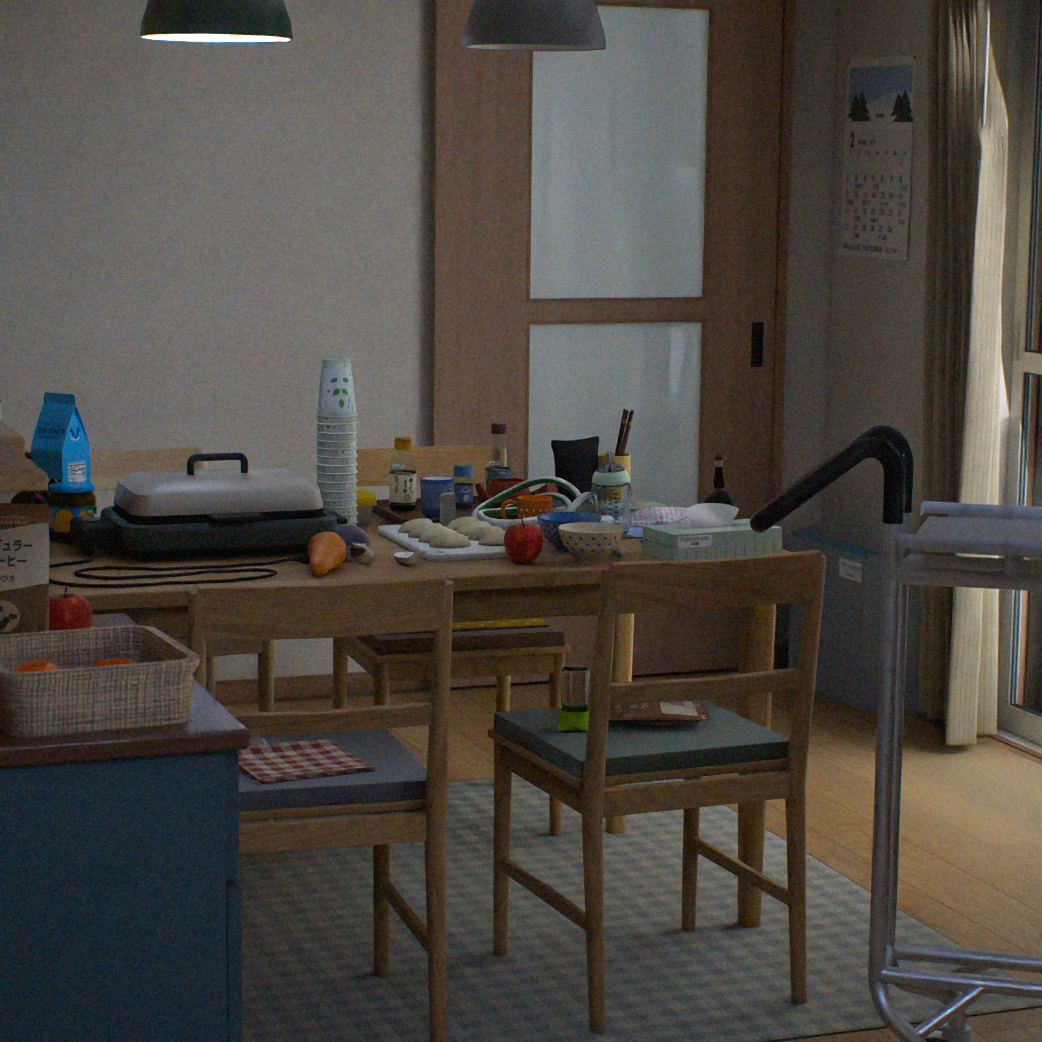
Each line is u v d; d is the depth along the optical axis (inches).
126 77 234.65
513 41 168.96
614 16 249.91
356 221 244.77
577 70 249.36
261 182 240.79
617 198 252.97
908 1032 132.68
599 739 151.13
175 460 202.53
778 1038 153.06
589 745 151.43
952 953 137.87
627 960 167.59
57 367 236.42
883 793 132.98
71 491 172.50
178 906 106.67
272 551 170.35
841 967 166.61
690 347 258.37
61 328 236.00
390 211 245.86
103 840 105.04
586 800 152.30
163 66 235.74
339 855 192.14
